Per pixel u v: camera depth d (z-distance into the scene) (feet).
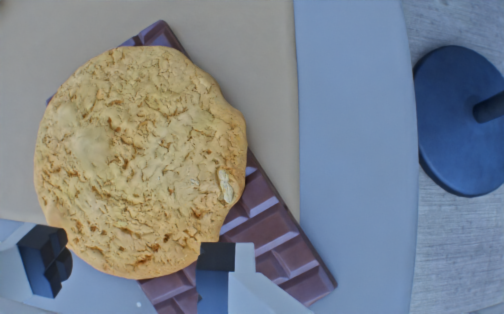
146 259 0.443
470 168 2.719
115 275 0.447
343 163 0.509
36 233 0.282
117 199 0.445
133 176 0.447
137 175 0.447
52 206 0.440
